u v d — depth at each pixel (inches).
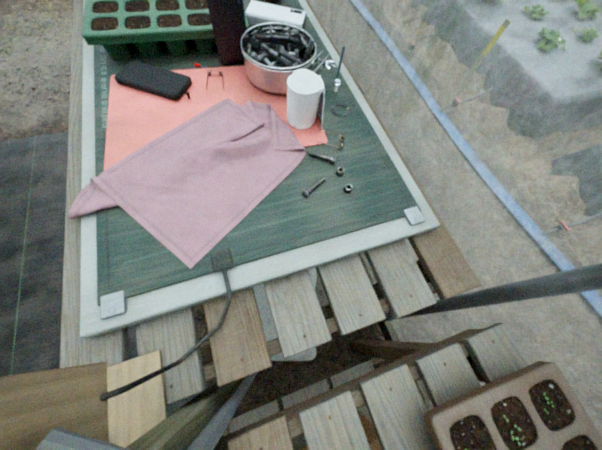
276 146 18.66
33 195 48.63
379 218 17.15
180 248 14.92
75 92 20.81
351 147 19.62
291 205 16.92
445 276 17.06
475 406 11.84
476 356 15.18
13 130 54.64
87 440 6.04
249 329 14.52
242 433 12.64
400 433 13.12
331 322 15.80
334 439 12.75
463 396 12.45
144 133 18.14
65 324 13.75
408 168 20.79
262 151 18.31
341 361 41.76
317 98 17.82
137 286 13.84
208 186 16.82
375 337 43.84
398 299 16.09
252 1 24.97
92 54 21.48
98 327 12.97
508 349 15.43
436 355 14.89
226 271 14.57
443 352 15.00
